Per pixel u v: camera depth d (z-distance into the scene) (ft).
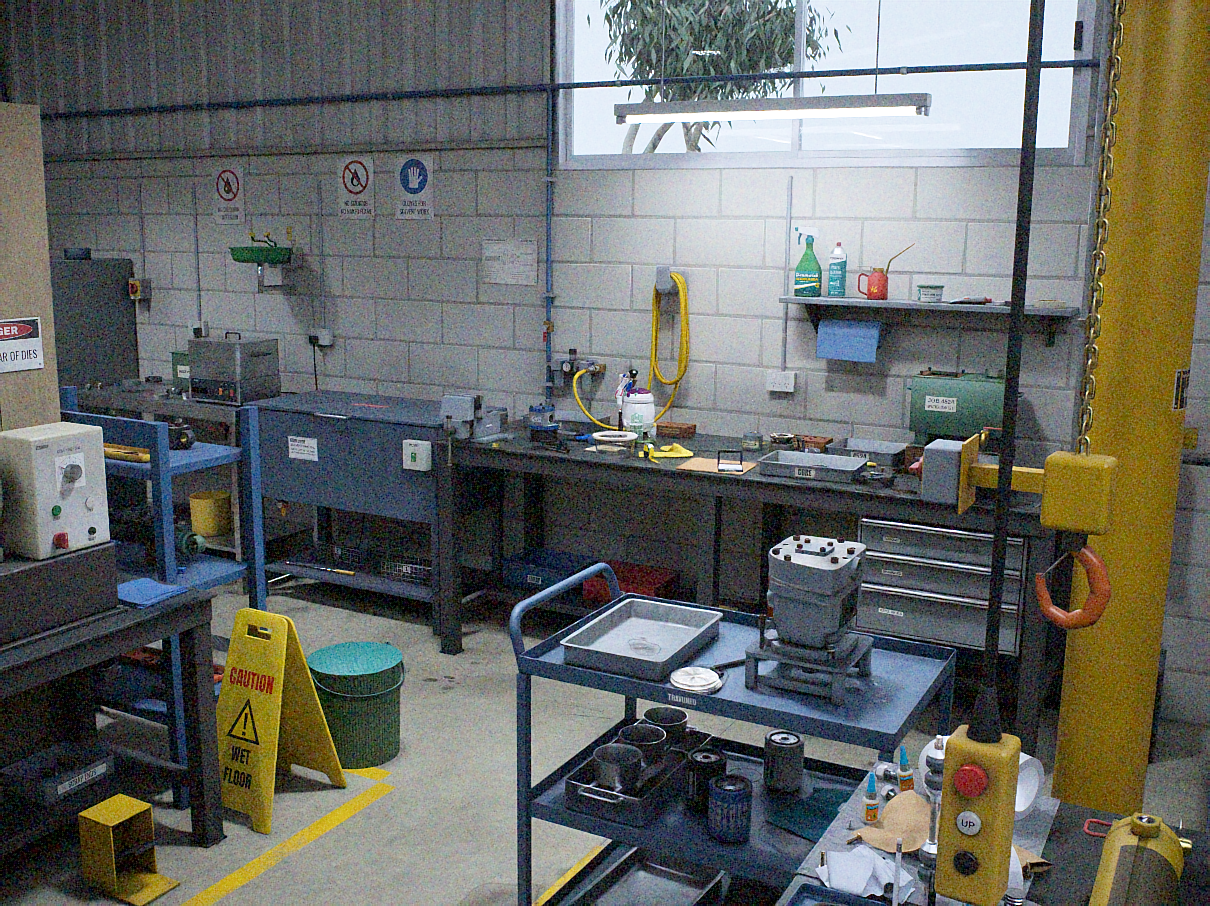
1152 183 6.695
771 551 8.330
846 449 14.792
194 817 11.253
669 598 16.543
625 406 15.662
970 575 12.862
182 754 11.849
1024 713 12.740
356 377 19.549
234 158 20.055
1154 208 6.714
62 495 9.793
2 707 11.448
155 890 10.424
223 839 11.385
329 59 18.789
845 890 5.616
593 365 17.233
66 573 9.865
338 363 19.679
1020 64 13.861
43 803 10.575
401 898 10.441
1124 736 7.294
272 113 19.519
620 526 17.609
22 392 11.316
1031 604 12.521
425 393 18.921
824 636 8.031
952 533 12.798
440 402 18.379
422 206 18.350
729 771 9.568
